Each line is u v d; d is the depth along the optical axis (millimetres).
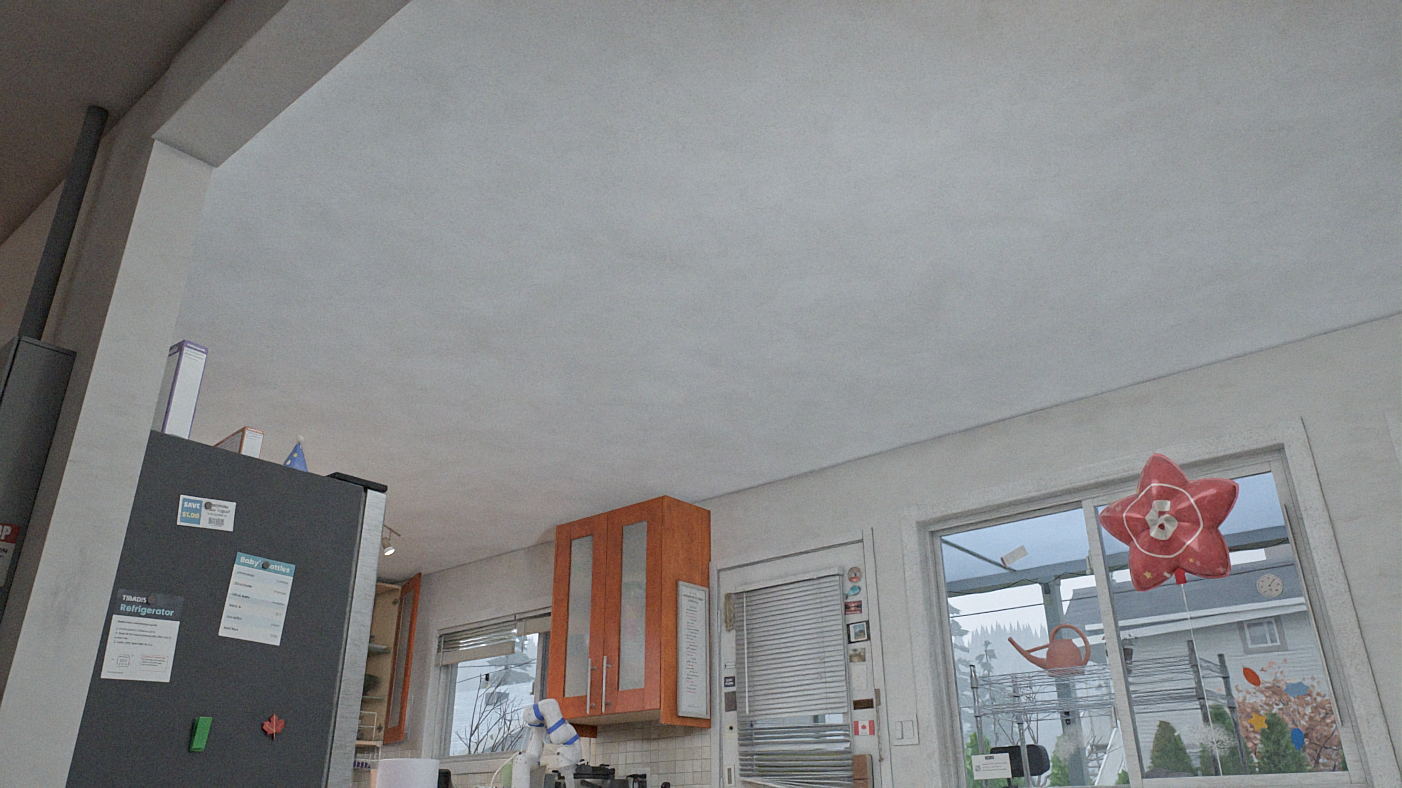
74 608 1671
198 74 1906
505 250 2788
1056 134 2341
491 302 3062
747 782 4240
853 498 4349
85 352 1860
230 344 3310
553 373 3542
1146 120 2297
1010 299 3073
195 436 4074
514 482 4647
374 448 4219
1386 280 2985
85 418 1765
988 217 2658
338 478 2629
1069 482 3715
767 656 4350
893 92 2202
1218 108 2261
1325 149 2402
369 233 2703
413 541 5577
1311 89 2205
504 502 4929
